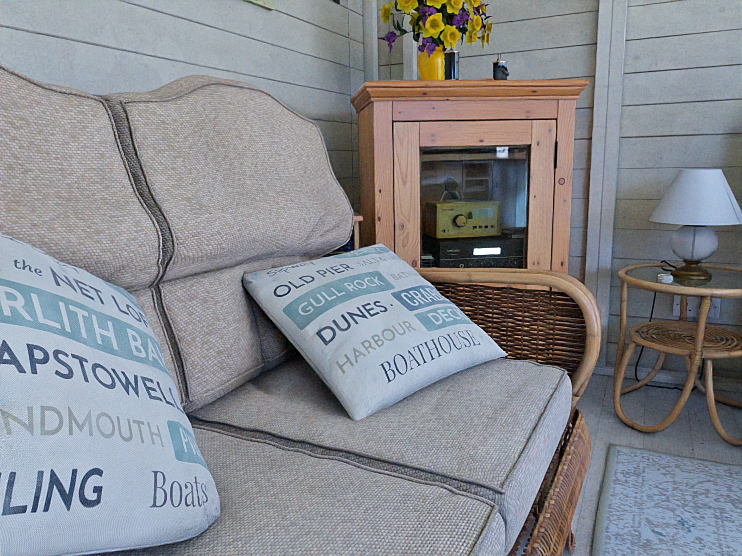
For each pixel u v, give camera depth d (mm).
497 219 1916
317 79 2114
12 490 438
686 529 1296
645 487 1464
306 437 872
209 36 1596
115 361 622
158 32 1434
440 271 1278
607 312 2194
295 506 675
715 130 1974
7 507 431
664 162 2058
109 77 1315
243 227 1040
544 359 1209
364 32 2411
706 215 1647
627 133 2093
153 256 879
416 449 817
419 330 1046
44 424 480
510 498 736
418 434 855
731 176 1978
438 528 638
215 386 994
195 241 941
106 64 1305
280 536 617
